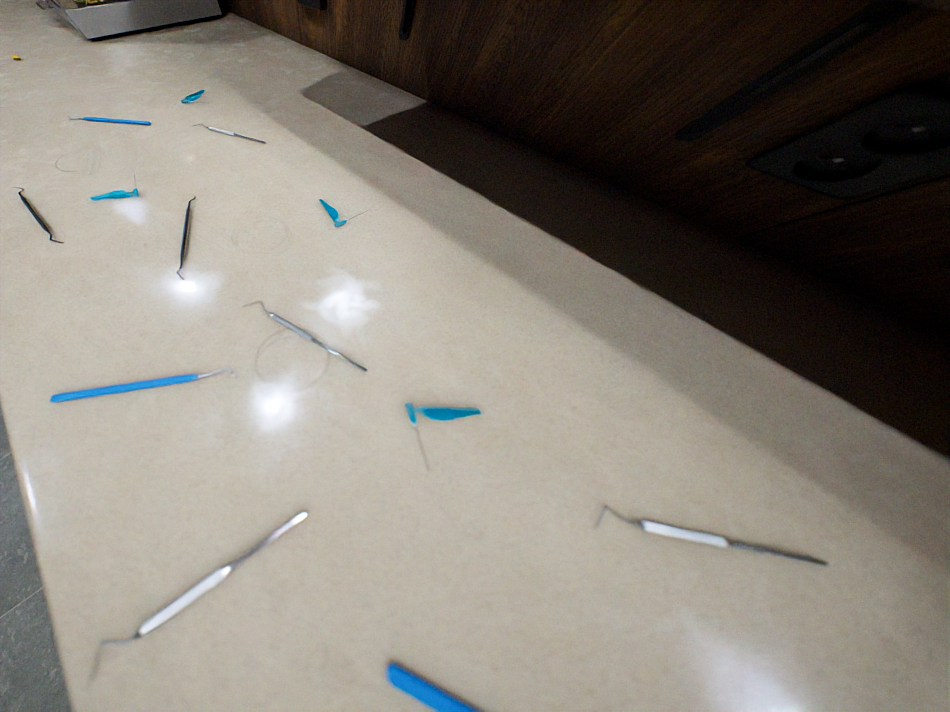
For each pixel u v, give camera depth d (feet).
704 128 0.996
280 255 1.107
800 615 0.588
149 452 0.741
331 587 0.607
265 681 0.537
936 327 0.941
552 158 1.472
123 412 0.794
